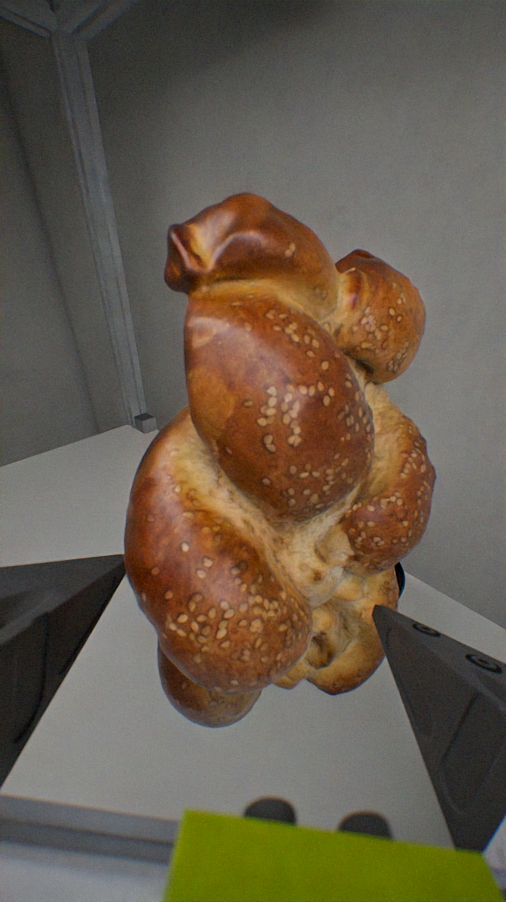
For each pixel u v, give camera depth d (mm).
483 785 62
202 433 91
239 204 92
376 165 403
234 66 464
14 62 781
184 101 536
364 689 316
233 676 86
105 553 447
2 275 965
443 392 455
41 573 80
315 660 133
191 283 93
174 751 270
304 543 112
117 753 267
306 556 113
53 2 427
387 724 292
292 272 95
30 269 1012
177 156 586
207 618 83
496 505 469
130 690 307
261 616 86
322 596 118
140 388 745
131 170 673
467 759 68
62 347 1165
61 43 446
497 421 427
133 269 798
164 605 85
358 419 92
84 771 257
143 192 675
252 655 85
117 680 314
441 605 399
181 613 84
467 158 349
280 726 288
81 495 553
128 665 326
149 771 259
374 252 442
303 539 112
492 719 64
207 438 91
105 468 627
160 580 86
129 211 725
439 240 392
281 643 89
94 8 399
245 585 87
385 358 119
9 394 1088
